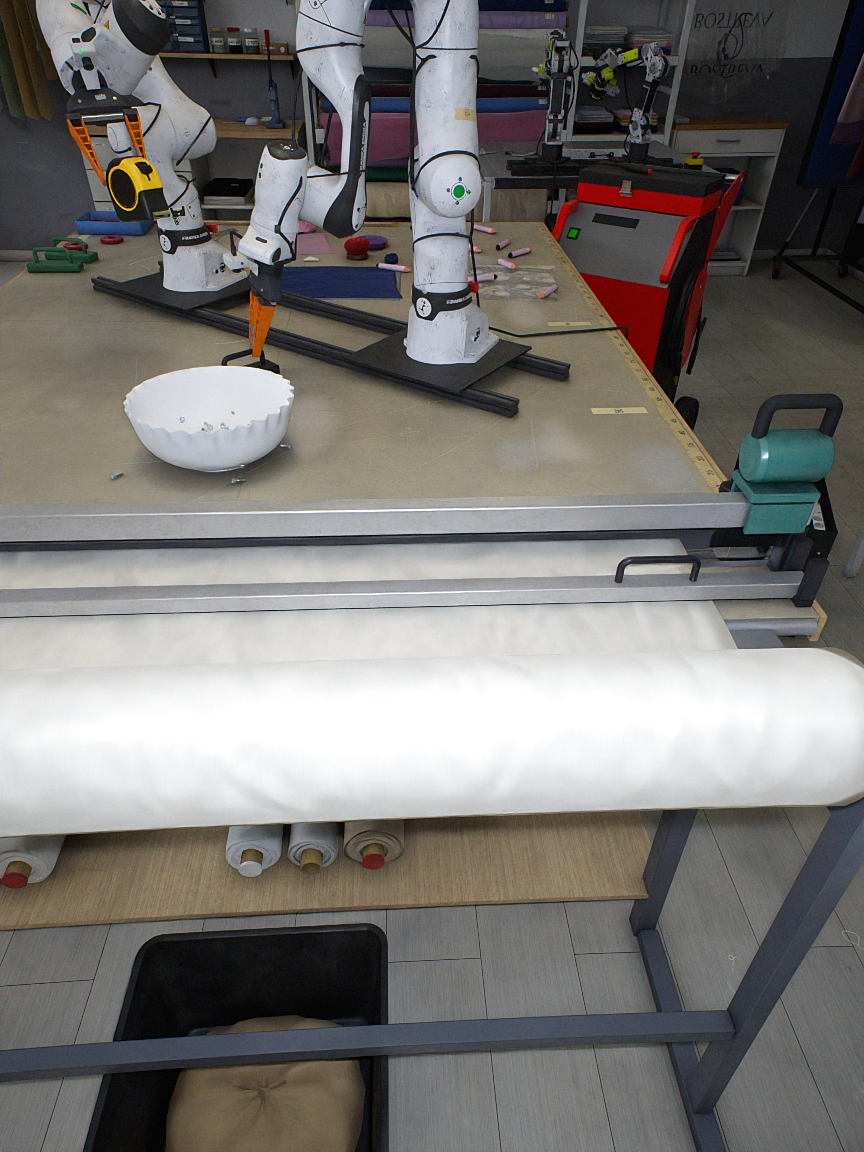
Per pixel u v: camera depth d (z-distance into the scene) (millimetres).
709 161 5213
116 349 1710
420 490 1237
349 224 1426
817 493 965
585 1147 1287
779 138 4815
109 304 1953
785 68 4940
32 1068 1080
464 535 1102
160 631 953
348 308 1866
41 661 912
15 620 968
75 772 630
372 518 962
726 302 4861
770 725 657
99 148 4542
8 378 1571
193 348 1723
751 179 5193
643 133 3670
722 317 4633
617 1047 1405
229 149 5018
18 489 1224
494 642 945
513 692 661
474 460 1320
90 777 632
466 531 982
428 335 1550
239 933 1289
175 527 956
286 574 1050
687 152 4829
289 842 1477
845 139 4638
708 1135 1279
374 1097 1229
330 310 1875
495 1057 1388
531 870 1505
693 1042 1414
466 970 1508
